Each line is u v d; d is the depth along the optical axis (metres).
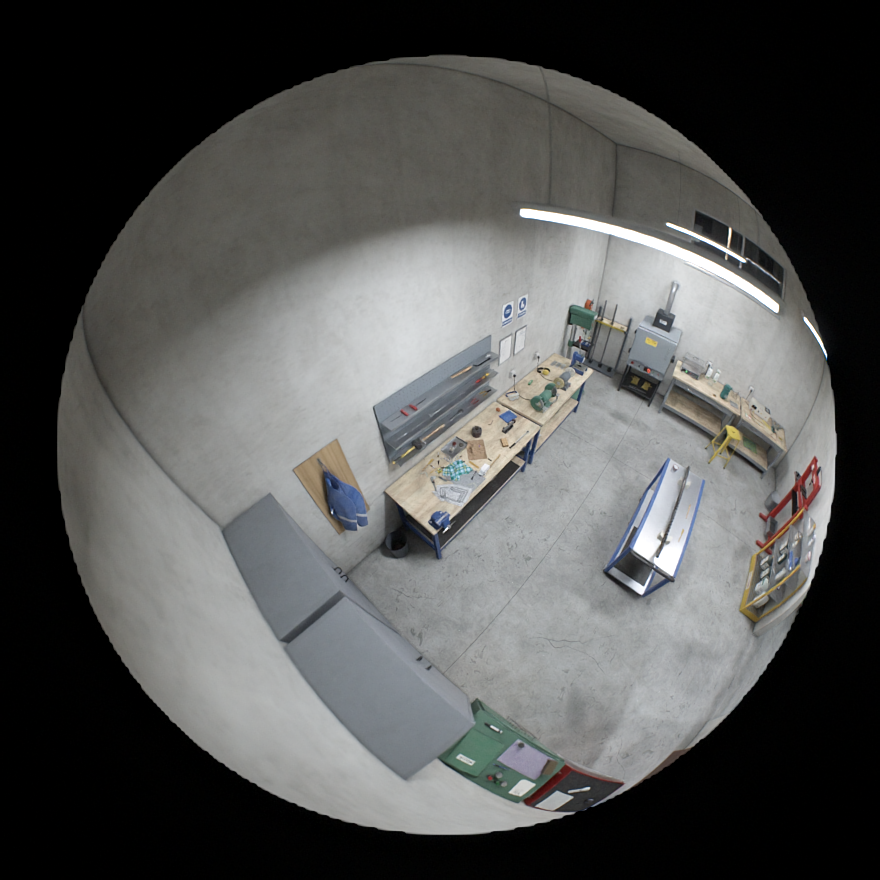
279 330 1.460
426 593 3.074
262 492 1.881
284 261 1.267
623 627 2.598
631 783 1.050
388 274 1.788
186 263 0.884
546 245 2.906
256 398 1.552
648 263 3.893
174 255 0.809
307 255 1.340
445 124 1.297
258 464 1.762
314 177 1.082
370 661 1.190
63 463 0.274
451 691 1.605
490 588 3.075
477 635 2.738
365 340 1.946
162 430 1.160
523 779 1.122
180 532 1.045
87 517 0.371
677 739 1.381
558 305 3.869
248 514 1.757
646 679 2.138
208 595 0.921
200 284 1.000
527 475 4.068
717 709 1.396
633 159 2.739
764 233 1.638
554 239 2.956
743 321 3.112
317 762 0.539
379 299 1.849
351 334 1.838
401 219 1.607
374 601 3.020
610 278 4.582
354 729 0.951
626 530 3.211
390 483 3.015
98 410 0.668
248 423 1.581
